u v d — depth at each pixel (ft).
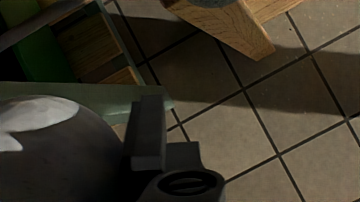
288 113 4.085
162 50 4.249
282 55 4.088
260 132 4.123
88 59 3.769
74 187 0.385
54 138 0.392
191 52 4.209
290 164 4.087
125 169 0.341
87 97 2.648
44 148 0.386
